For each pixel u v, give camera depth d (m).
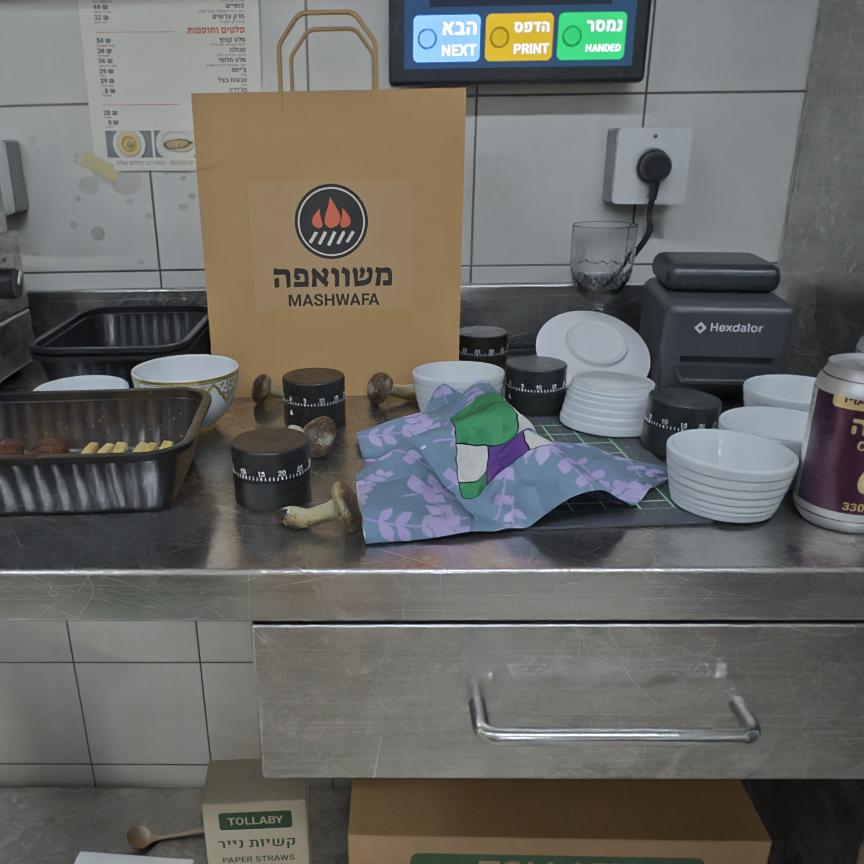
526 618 0.564
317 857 1.243
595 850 0.850
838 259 0.927
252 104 0.803
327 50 0.992
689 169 1.034
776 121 1.012
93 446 0.712
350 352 0.893
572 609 0.561
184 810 1.333
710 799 0.891
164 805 1.343
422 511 0.596
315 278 0.863
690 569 0.549
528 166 1.037
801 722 0.596
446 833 0.853
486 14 0.934
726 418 0.702
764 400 0.748
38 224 1.074
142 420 0.754
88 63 0.999
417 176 0.826
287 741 0.611
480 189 1.048
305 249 0.852
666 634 0.571
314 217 0.840
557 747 0.609
